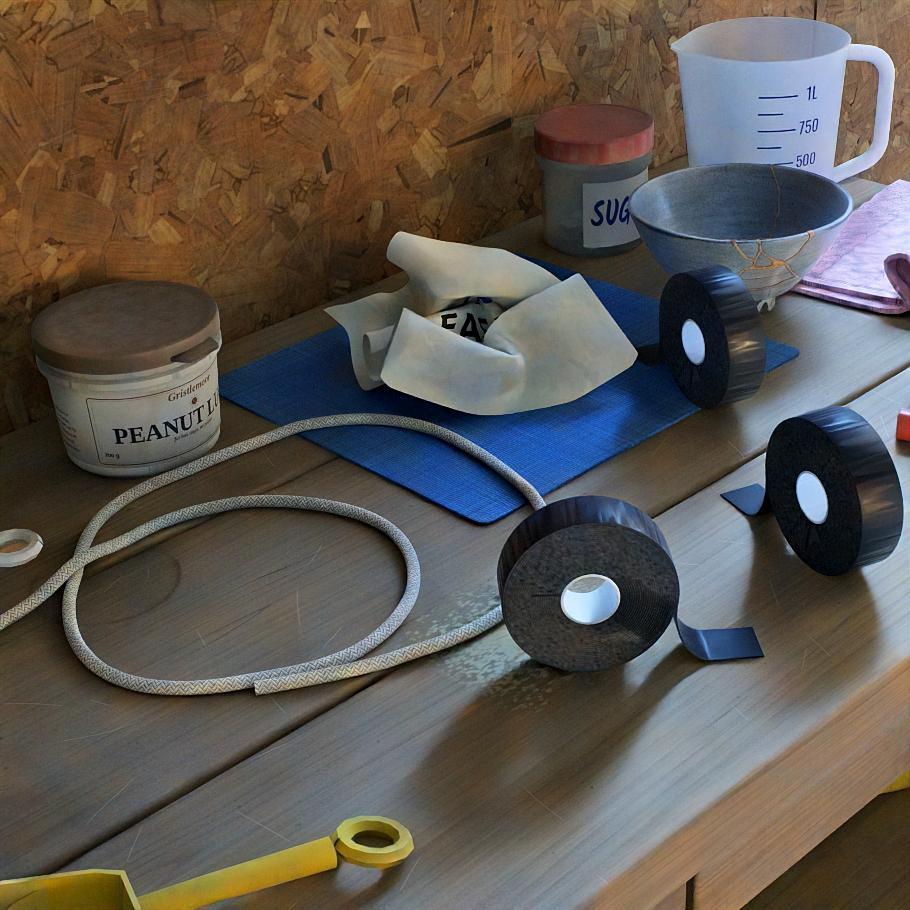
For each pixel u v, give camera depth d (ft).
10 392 3.564
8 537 2.806
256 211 3.859
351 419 3.485
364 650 2.799
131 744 2.641
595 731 2.611
